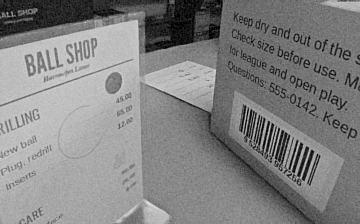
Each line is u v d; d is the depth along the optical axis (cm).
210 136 35.3
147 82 48.3
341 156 20.6
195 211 25.0
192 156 31.8
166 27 332.8
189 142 34.1
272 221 24.4
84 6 191.3
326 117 21.0
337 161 20.9
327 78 20.3
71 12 186.1
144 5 301.9
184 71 53.4
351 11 17.8
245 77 28.1
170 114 39.6
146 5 303.5
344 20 18.3
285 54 23.2
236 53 28.5
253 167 29.9
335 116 20.4
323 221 23.1
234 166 30.6
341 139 20.3
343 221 21.4
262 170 28.7
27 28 169.4
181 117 39.0
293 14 21.7
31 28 171.1
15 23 163.0
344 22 18.3
